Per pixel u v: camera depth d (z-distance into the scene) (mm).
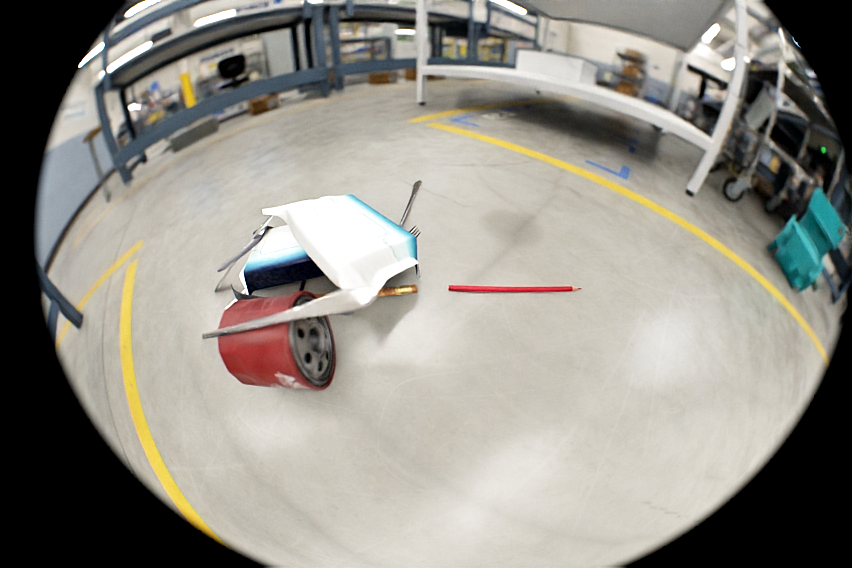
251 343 134
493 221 393
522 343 235
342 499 94
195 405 124
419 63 945
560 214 415
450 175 510
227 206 423
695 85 3751
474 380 205
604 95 575
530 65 1074
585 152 692
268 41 2104
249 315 149
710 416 106
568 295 282
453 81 2307
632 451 117
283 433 139
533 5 1118
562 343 232
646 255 337
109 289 181
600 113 1499
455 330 249
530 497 101
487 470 131
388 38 3520
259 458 107
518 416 173
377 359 219
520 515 84
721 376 144
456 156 591
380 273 234
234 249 324
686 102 4372
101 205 530
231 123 1339
